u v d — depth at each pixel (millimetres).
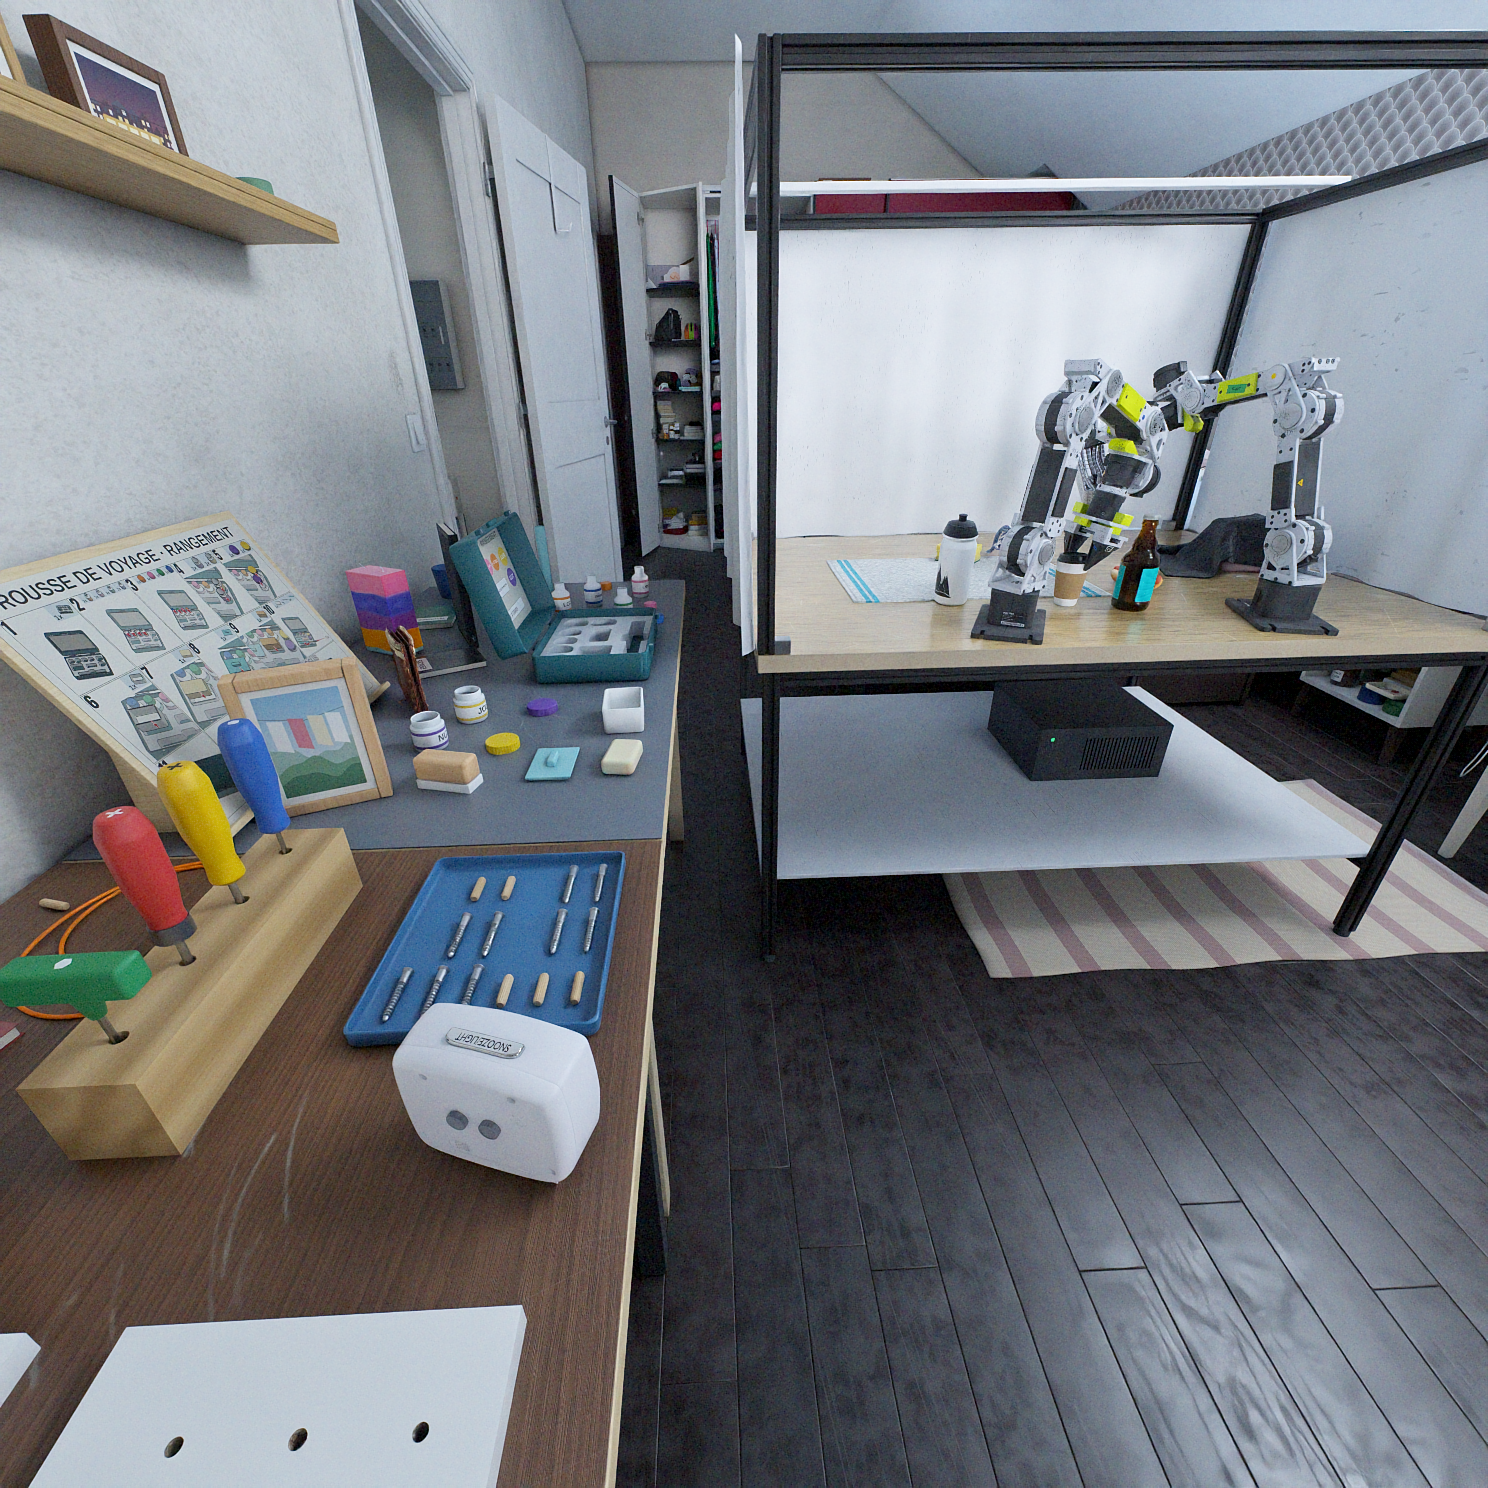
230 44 1095
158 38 947
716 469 5640
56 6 796
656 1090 996
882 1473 864
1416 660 1335
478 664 1227
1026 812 1761
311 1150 452
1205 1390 930
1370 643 1296
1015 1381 941
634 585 1610
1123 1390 931
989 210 4685
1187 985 1548
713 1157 1221
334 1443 314
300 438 1249
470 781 847
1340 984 1543
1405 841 2002
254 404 1124
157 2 948
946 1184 1173
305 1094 488
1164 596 1556
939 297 1945
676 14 4162
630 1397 933
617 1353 356
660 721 1021
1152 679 2782
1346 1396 922
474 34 2339
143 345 904
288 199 1237
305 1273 389
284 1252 399
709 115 4904
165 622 818
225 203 872
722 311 1734
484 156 2374
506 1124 402
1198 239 1912
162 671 784
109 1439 316
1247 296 1929
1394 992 1522
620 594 1433
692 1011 1507
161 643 800
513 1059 399
